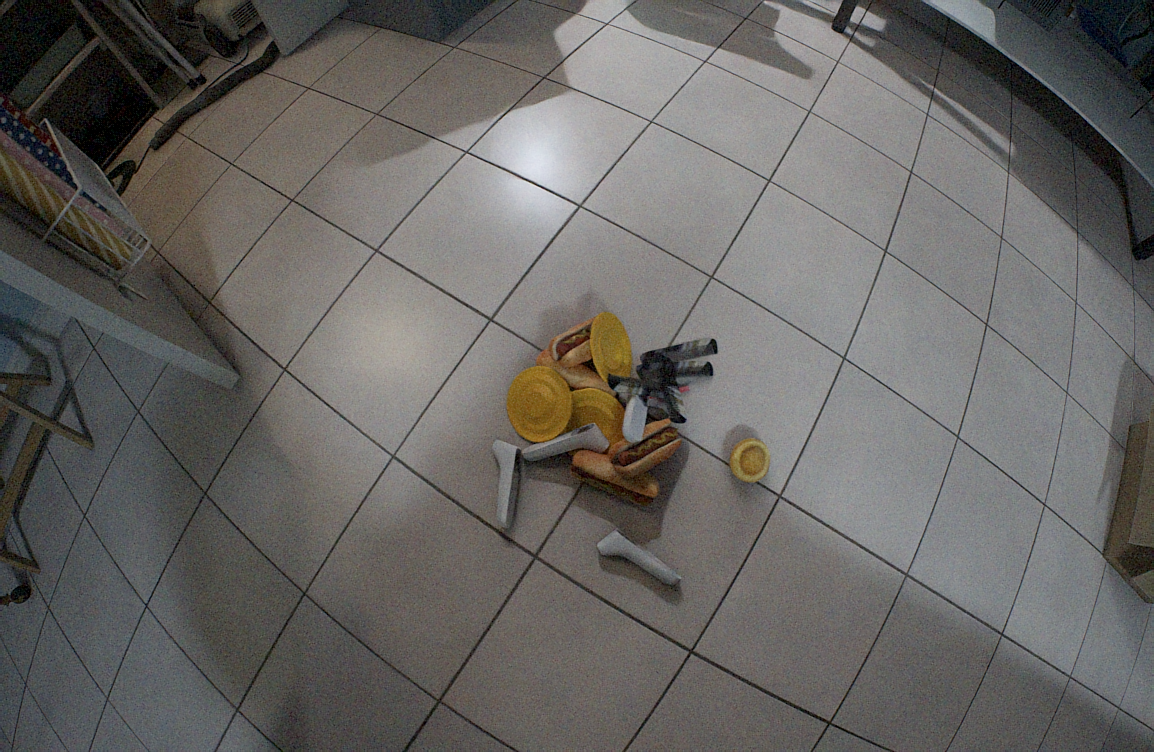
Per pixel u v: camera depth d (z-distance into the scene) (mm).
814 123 1021
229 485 772
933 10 1258
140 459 779
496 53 1077
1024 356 859
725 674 699
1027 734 627
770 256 908
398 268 894
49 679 615
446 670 697
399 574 739
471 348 849
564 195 942
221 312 873
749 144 991
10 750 522
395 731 663
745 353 850
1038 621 697
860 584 736
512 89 1034
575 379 768
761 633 717
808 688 688
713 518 770
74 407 807
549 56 1071
